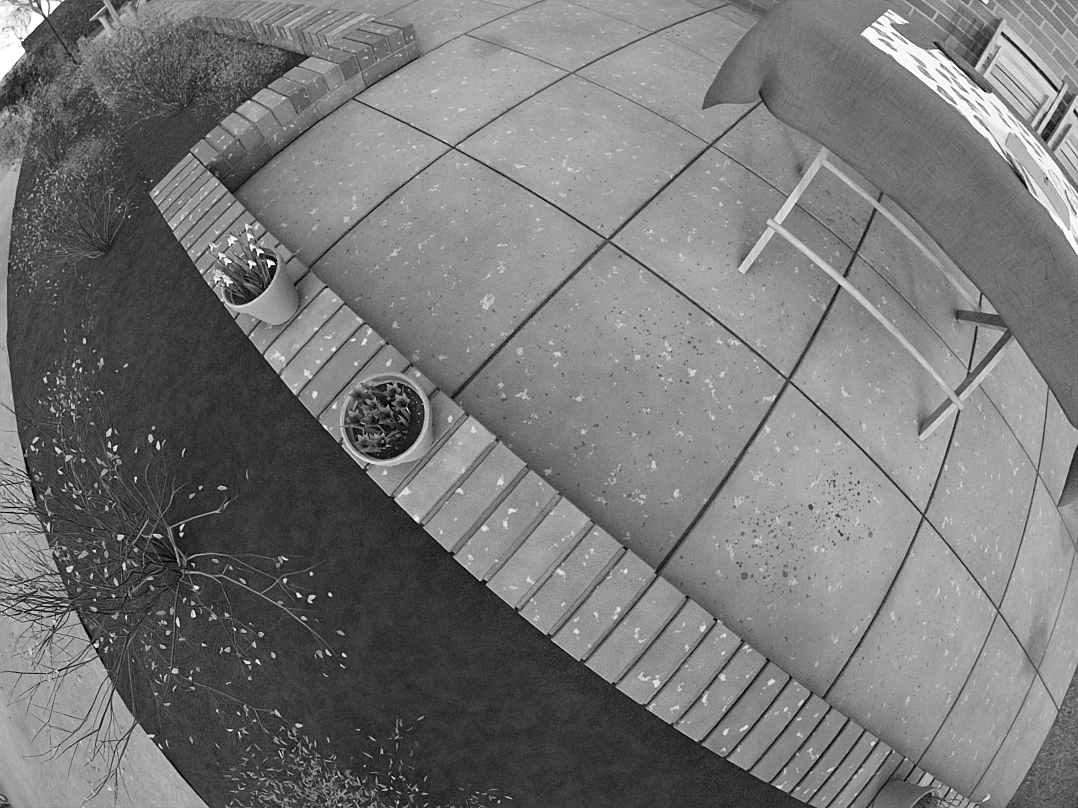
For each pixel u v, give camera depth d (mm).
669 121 1265
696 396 1009
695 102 1306
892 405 1012
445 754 789
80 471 915
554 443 977
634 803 754
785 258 1124
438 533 750
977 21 689
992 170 369
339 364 829
